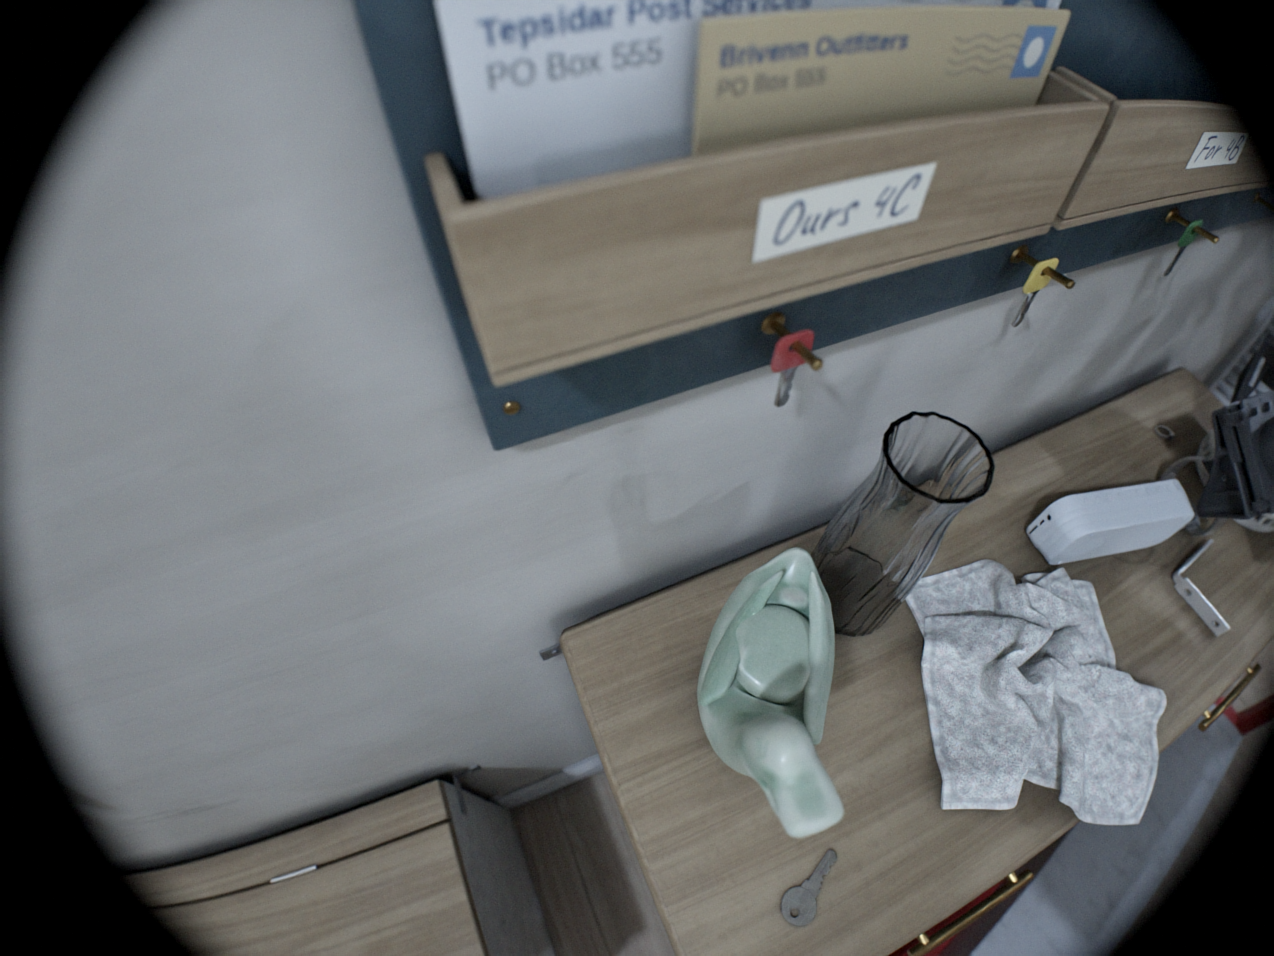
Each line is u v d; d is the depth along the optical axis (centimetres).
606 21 15.6
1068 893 78.3
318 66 15.2
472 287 17.1
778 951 35.4
